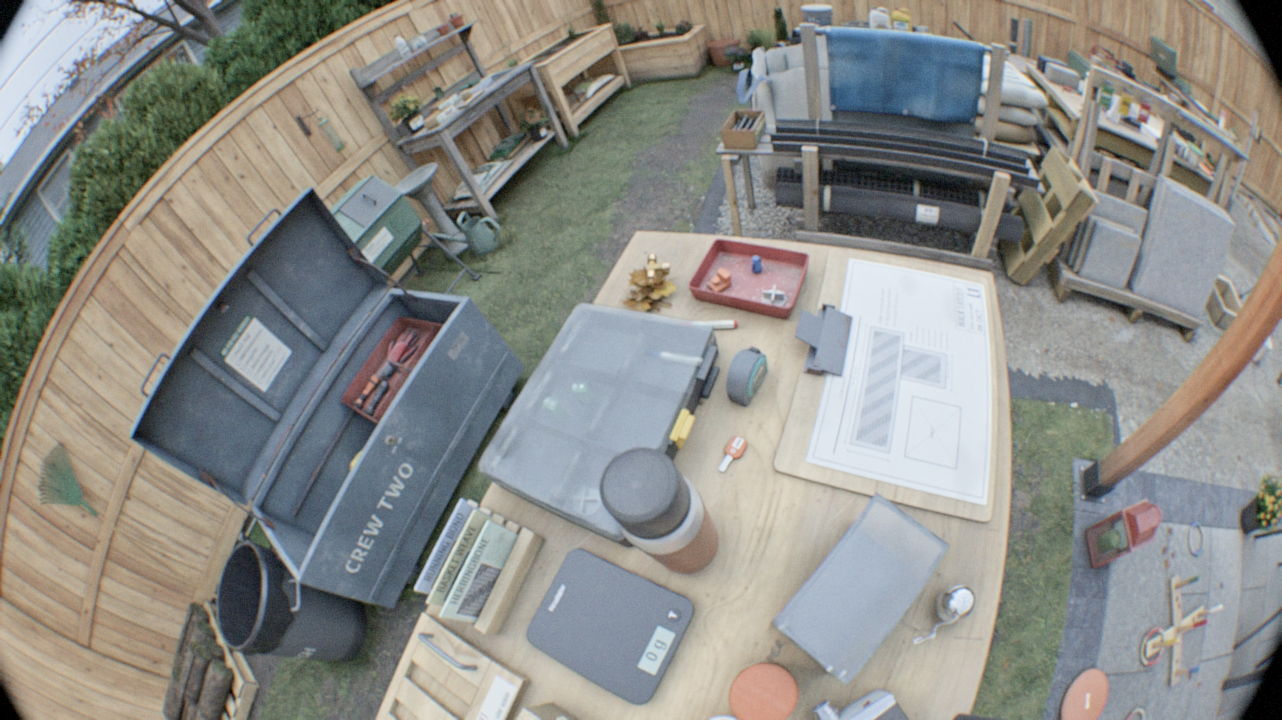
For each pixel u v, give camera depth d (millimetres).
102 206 1126
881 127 1468
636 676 441
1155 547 617
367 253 1974
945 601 359
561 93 3221
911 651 369
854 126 1525
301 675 1295
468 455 1675
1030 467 1048
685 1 3668
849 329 654
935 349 584
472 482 1720
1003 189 1185
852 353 631
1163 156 663
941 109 1288
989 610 355
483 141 3338
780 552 502
